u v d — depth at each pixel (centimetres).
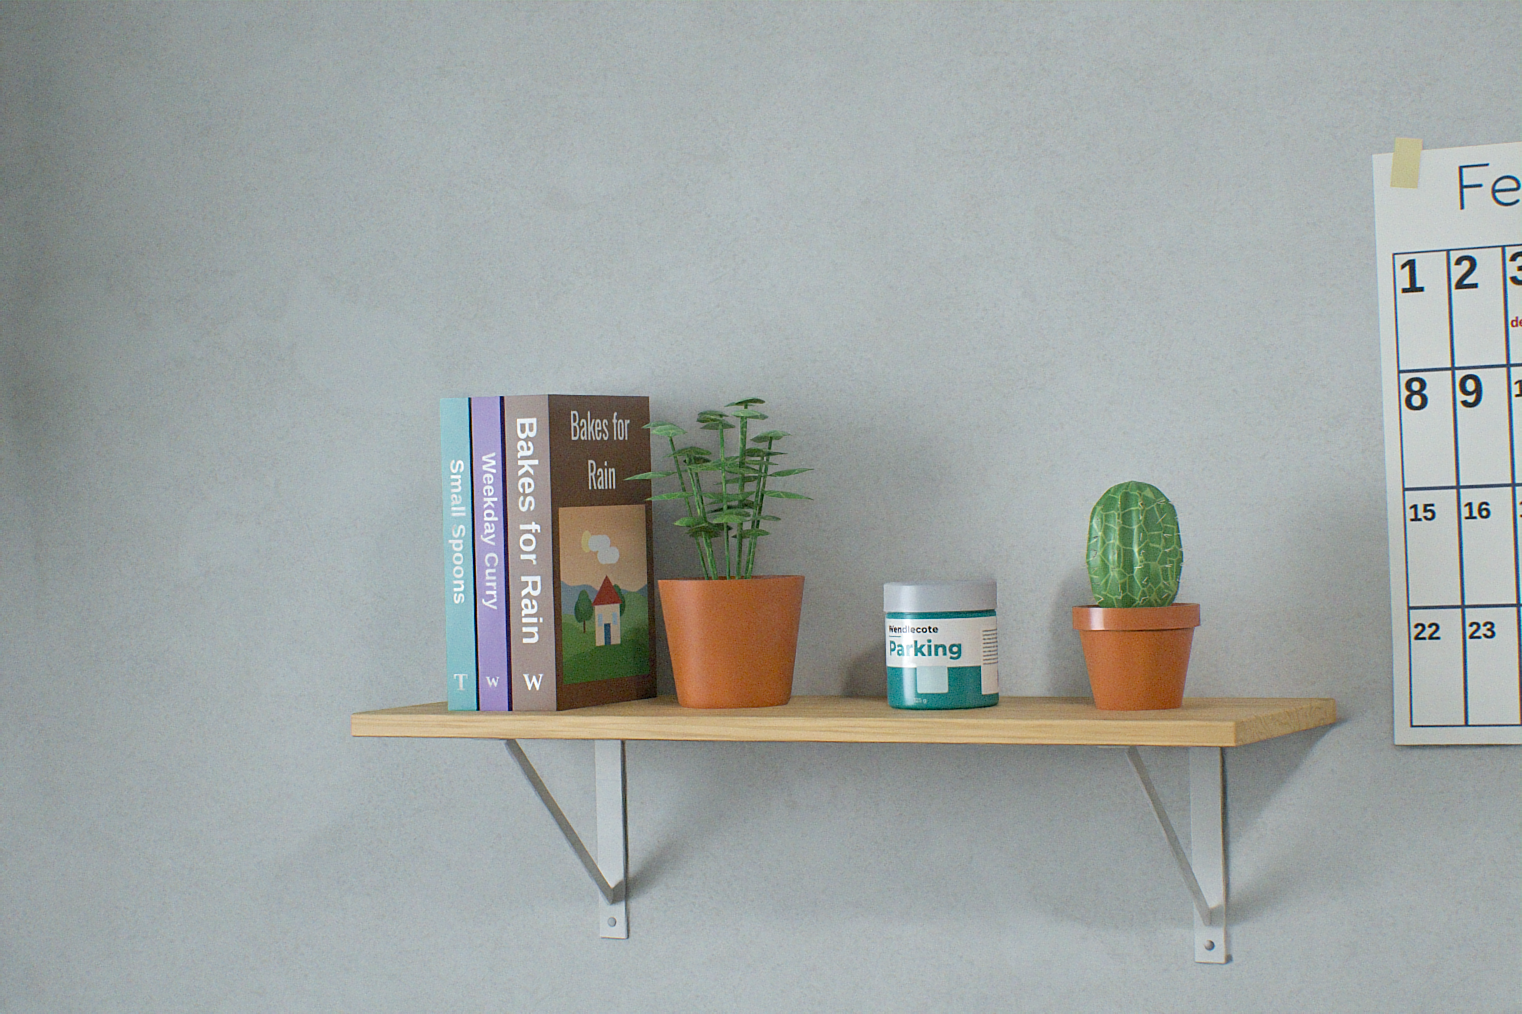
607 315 275.8
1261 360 251.3
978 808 262.0
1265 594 251.5
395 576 285.3
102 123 298.0
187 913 295.3
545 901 279.3
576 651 259.8
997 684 250.0
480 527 259.5
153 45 295.5
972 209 261.4
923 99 263.1
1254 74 251.2
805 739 243.9
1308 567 250.0
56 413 300.8
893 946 265.4
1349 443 248.4
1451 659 245.0
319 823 289.0
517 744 263.3
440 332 282.9
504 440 259.0
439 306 282.9
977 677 247.8
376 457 285.9
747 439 270.3
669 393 273.4
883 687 265.4
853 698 263.0
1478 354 244.0
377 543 286.0
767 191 269.2
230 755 293.0
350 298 286.8
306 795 289.6
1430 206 245.4
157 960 296.8
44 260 301.1
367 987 287.1
